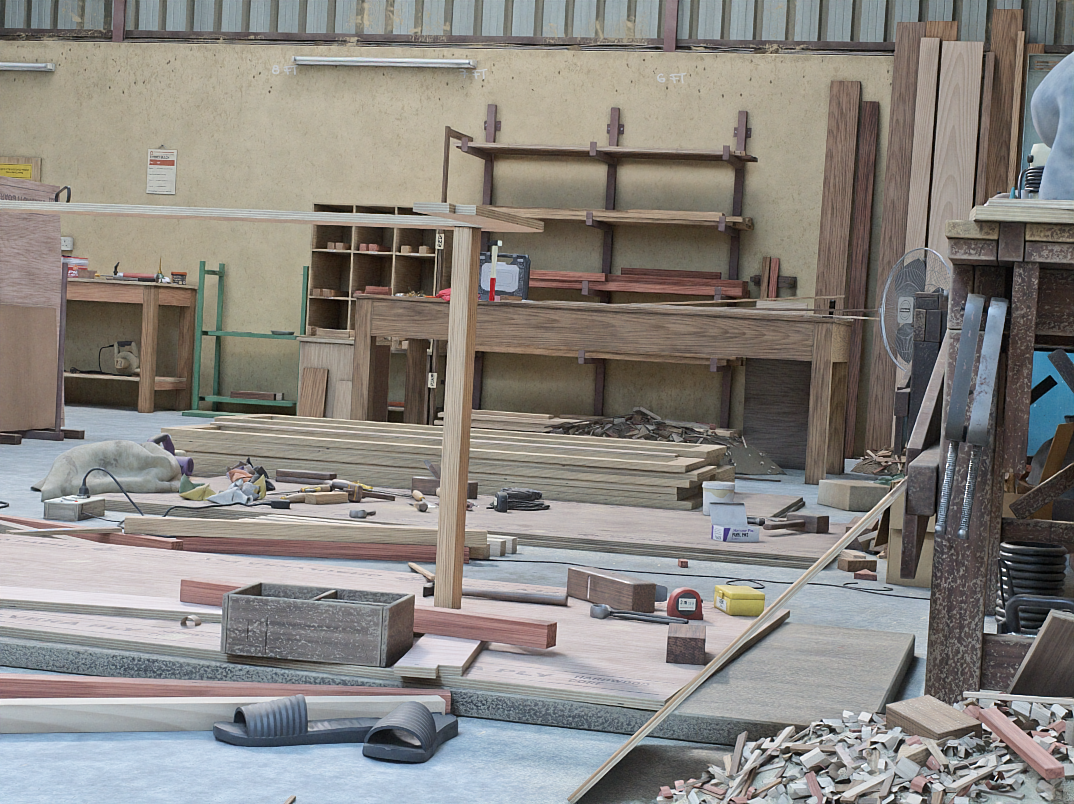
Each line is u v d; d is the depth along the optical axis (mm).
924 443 3226
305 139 12626
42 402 9456
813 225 11812
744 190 11913
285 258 12682
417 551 5323
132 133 12933
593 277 11734
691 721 3125
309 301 12056
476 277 3986
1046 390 8076
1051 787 1921
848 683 3487
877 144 11703
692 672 3408
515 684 3206
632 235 12096
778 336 9197
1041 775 1954
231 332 12427
